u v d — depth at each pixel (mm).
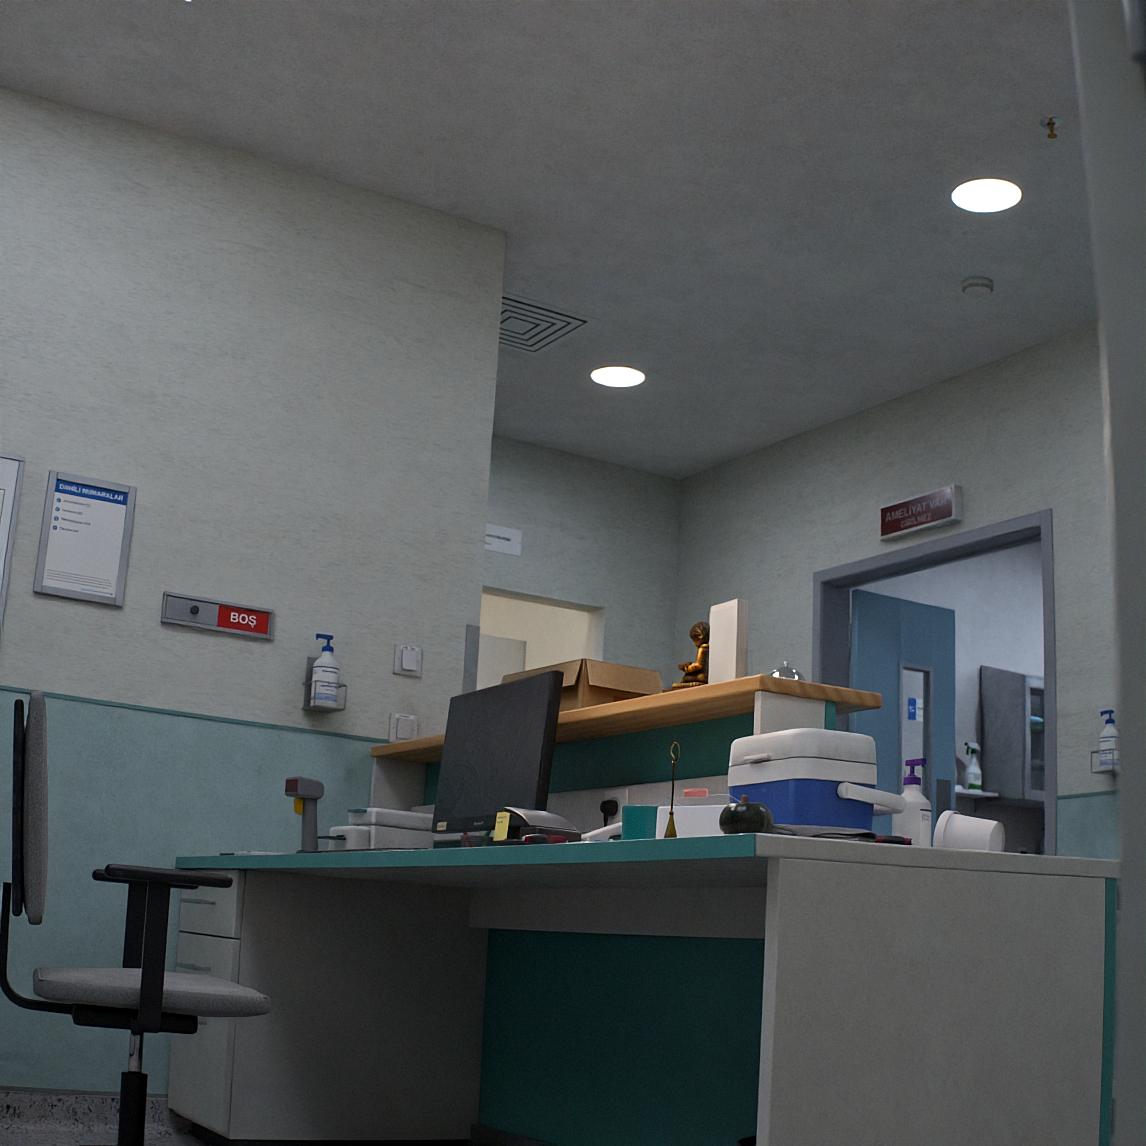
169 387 4118
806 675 6279
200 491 4115
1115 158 684
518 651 8306
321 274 4437
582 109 4064
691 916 3036
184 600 4026
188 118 4170
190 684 4002
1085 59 708
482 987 3806
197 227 4245
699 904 3021
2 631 3750
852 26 3587
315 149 4338
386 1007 3655
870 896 1979
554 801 3593
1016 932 2118
